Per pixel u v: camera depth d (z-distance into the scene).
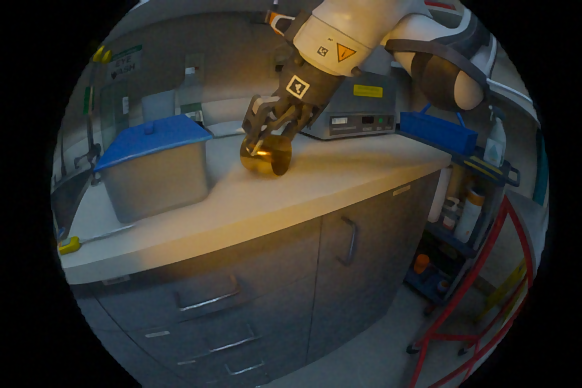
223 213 0.279
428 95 0.190
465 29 0.114
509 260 0.833
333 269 0.470
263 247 0.337
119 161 0.201
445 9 0.563
